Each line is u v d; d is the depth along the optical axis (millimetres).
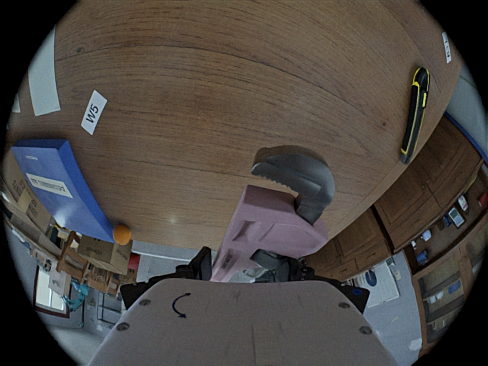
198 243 425
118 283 1449
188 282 73
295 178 77
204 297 59
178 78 143
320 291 64
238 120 189
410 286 924
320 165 75
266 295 63
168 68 132
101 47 88
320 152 236
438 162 701
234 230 104
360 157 250
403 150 231
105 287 1095
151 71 130
